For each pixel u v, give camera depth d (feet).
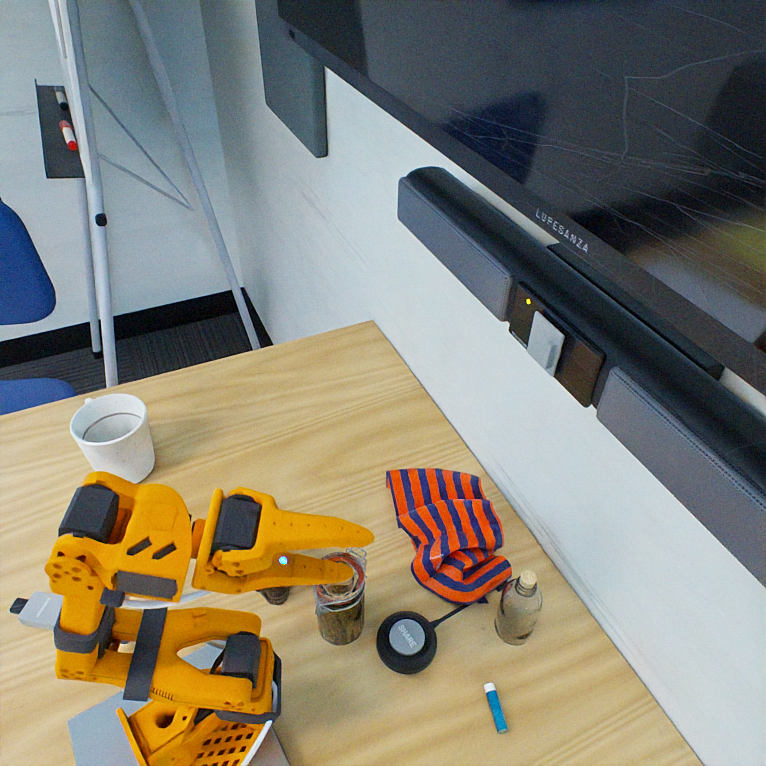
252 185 5.502
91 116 3.643
